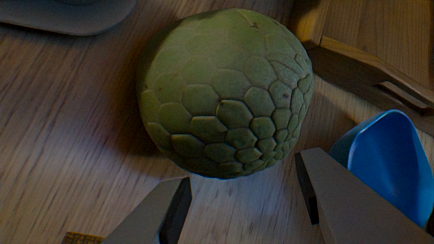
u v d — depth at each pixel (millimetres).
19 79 198
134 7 238
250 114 189
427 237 68
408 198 345
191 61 196
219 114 183
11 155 186
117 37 239
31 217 184
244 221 256
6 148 186
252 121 189
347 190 91
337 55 307
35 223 184
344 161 280
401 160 356
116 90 229
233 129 186
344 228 75
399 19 452
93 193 204
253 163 198
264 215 267
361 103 373
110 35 236
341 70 329
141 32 250
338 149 295
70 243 190
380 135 359
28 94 199
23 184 186
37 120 198
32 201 186
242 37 205
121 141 221
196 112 184
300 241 279
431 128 411
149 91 196
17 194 183
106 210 206
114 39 237
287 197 284
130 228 86
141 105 200
